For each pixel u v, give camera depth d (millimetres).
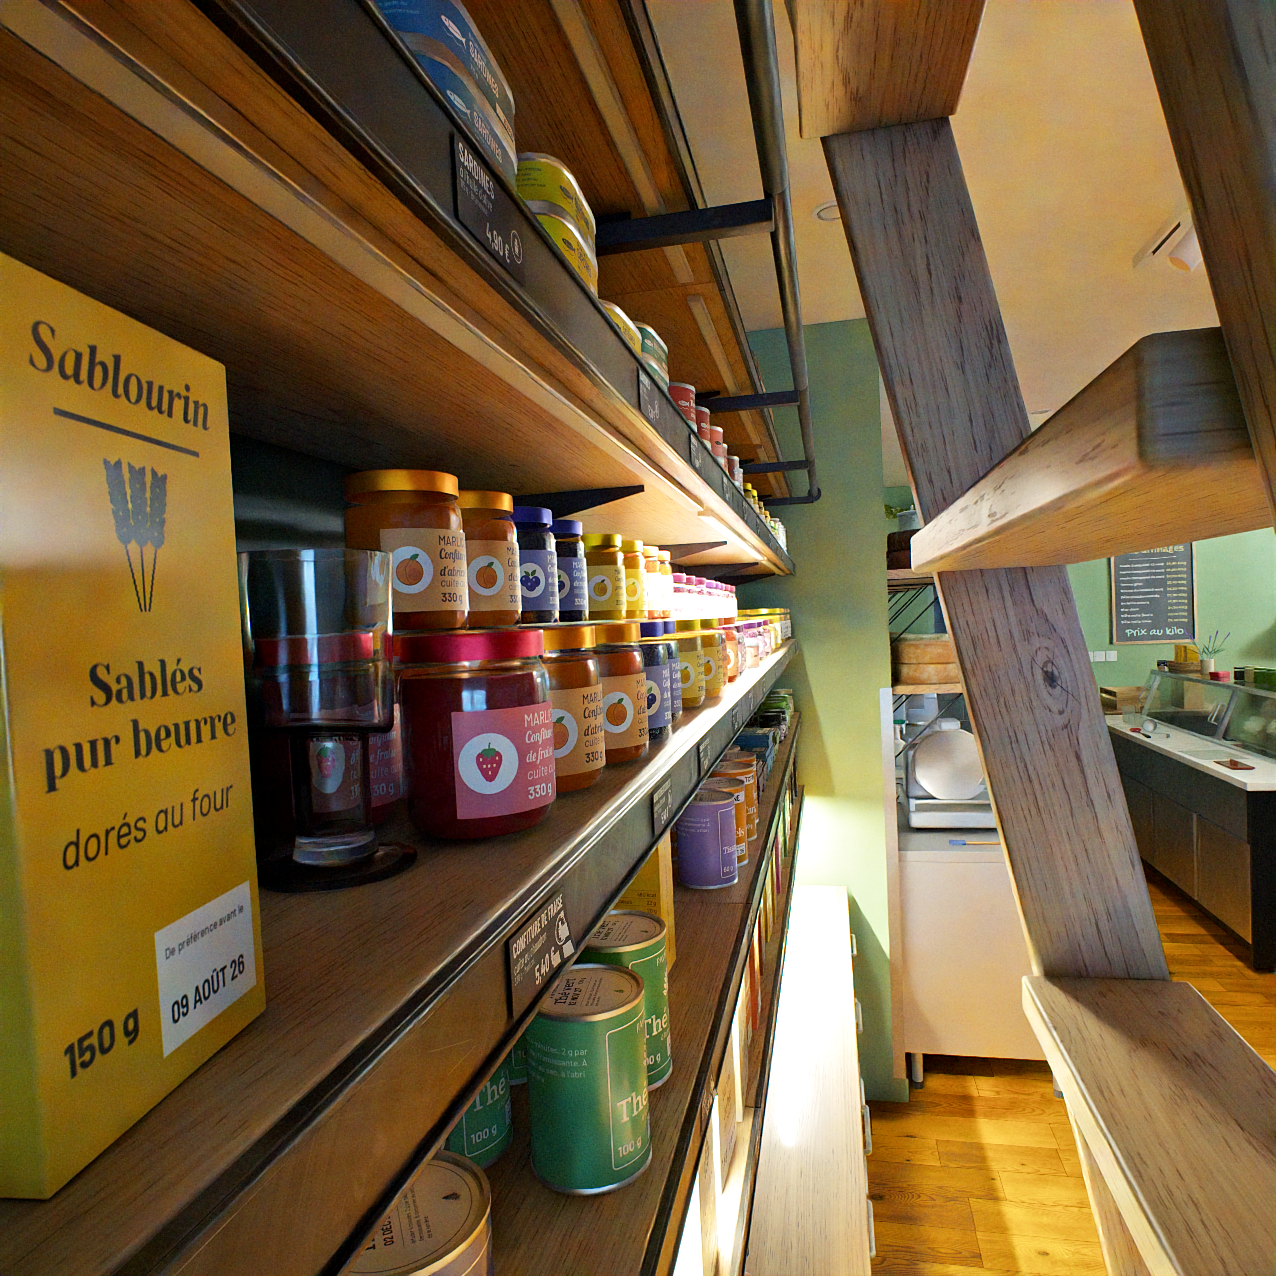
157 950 180
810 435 1891
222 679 208
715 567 2239
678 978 836
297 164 234
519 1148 575
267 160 221
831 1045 1905
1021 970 2981
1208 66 110
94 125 213
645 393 533
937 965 3043
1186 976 3893
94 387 169
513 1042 275
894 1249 2325
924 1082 3142
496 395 487
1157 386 129
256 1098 180
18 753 146
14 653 146
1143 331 3221
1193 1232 284
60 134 216
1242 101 106
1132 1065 389
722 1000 783
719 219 797
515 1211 513
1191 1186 307
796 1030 1982
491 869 343
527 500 866
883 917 3010
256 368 416
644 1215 504
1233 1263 270
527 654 392
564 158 729
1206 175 117
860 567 2975
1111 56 1561
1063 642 480
